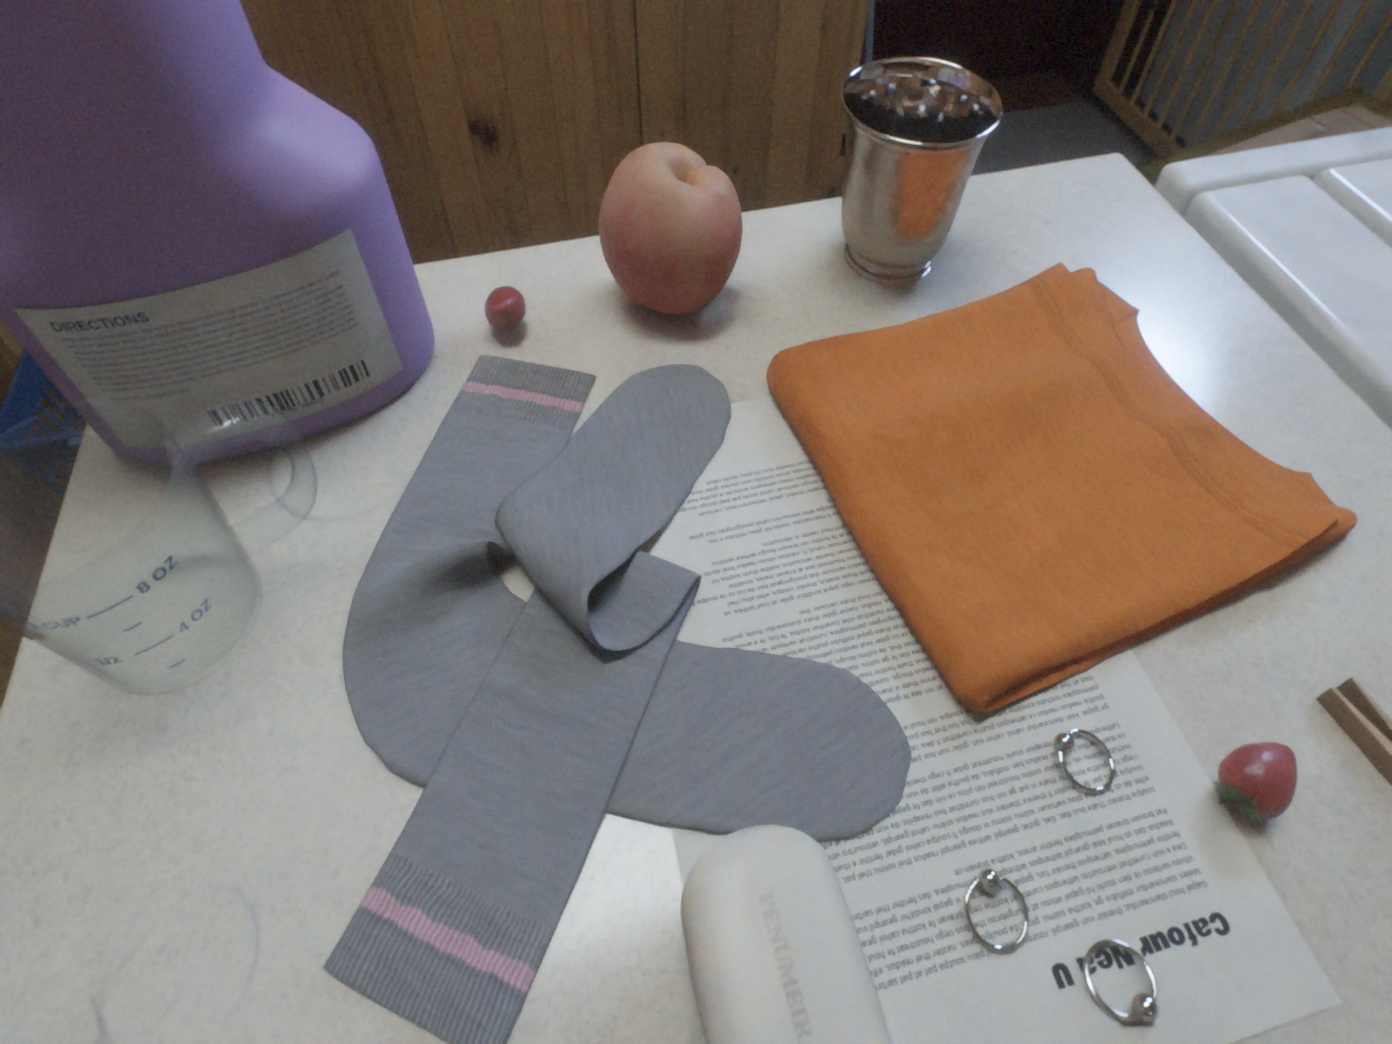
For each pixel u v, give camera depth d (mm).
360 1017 254
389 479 381
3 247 293
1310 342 458
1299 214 504
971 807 290
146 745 305
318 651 328
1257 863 279
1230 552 340
